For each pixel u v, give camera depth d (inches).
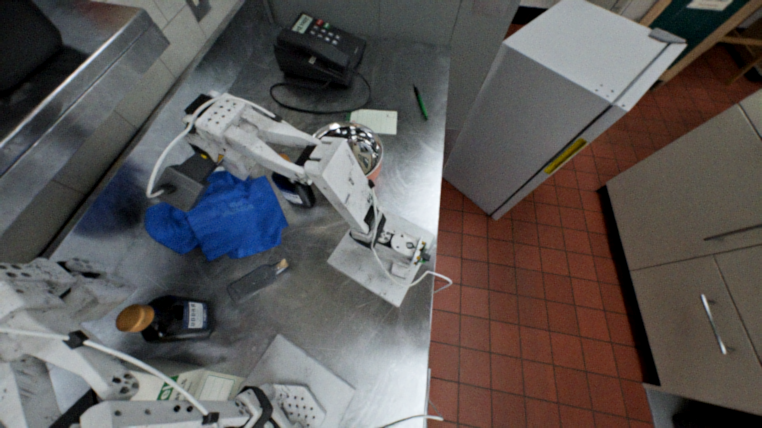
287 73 27.59
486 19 30.13
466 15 30.11
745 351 33.62
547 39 34.16
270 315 16.95
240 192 20.51
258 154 10.35
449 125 45.92
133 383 7.67
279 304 17.26
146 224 18.20
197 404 8.33
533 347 47.85
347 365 15.79
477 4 28.92
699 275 39.54
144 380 12.52
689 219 42.02
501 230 58.18
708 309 36.69
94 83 12.26
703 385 37.12
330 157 9.83
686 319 40.26
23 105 10.54
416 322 16.94
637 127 73.03
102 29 12.90
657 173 48.30
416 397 15.15
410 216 20.36
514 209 60.63
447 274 53.51
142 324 11.92
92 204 16.04
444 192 62.31
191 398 8.28
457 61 35.19
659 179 47.75
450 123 45.46
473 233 57.71
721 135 39.77
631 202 52.47
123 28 13.07
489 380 45.41
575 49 33.30
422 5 29.96
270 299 17.39
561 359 47.10
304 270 18.30
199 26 23.08
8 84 10.59
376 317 17.03
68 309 9.81
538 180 43.00
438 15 30.60
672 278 43.03
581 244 57.08
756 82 82.41
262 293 17.56
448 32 32.09
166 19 20.05
